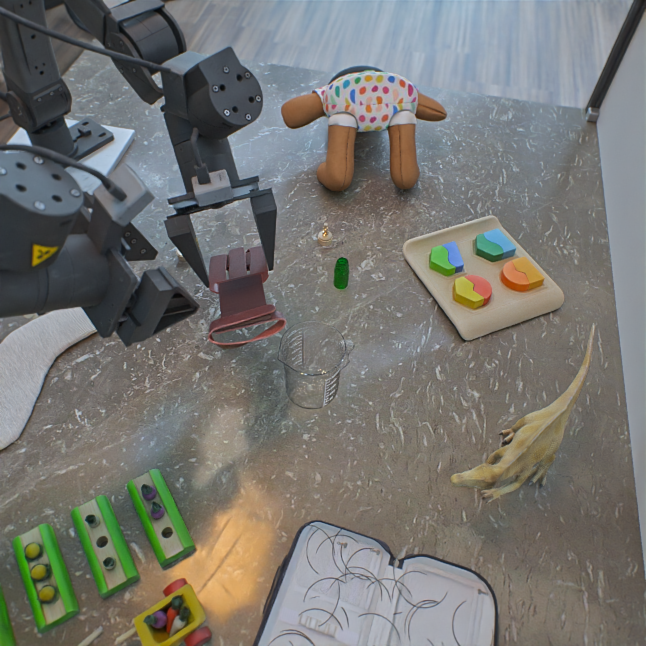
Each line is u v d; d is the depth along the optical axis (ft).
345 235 3.067
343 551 2.102
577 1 9.779
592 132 3.644
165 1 9.380
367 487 2.281
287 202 3.200
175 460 2.322
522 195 3.288
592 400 2.536
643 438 2.322
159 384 2.519
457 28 9.159
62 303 1.572
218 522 2.186
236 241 3.020
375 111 3.028
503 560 2.137
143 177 3.283
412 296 2.842
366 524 2.198
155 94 2.029
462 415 2.475
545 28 9.236
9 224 1.276
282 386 2.531
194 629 1.893
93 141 3.339
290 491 2.263
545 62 8.662
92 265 1.596
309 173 3.344
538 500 2.271
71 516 2.140
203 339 2.661
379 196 3.249
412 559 2.086
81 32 8.766
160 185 3.249
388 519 2.211
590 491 2.299
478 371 2.605
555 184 3.350
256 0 9.487
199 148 2.090
